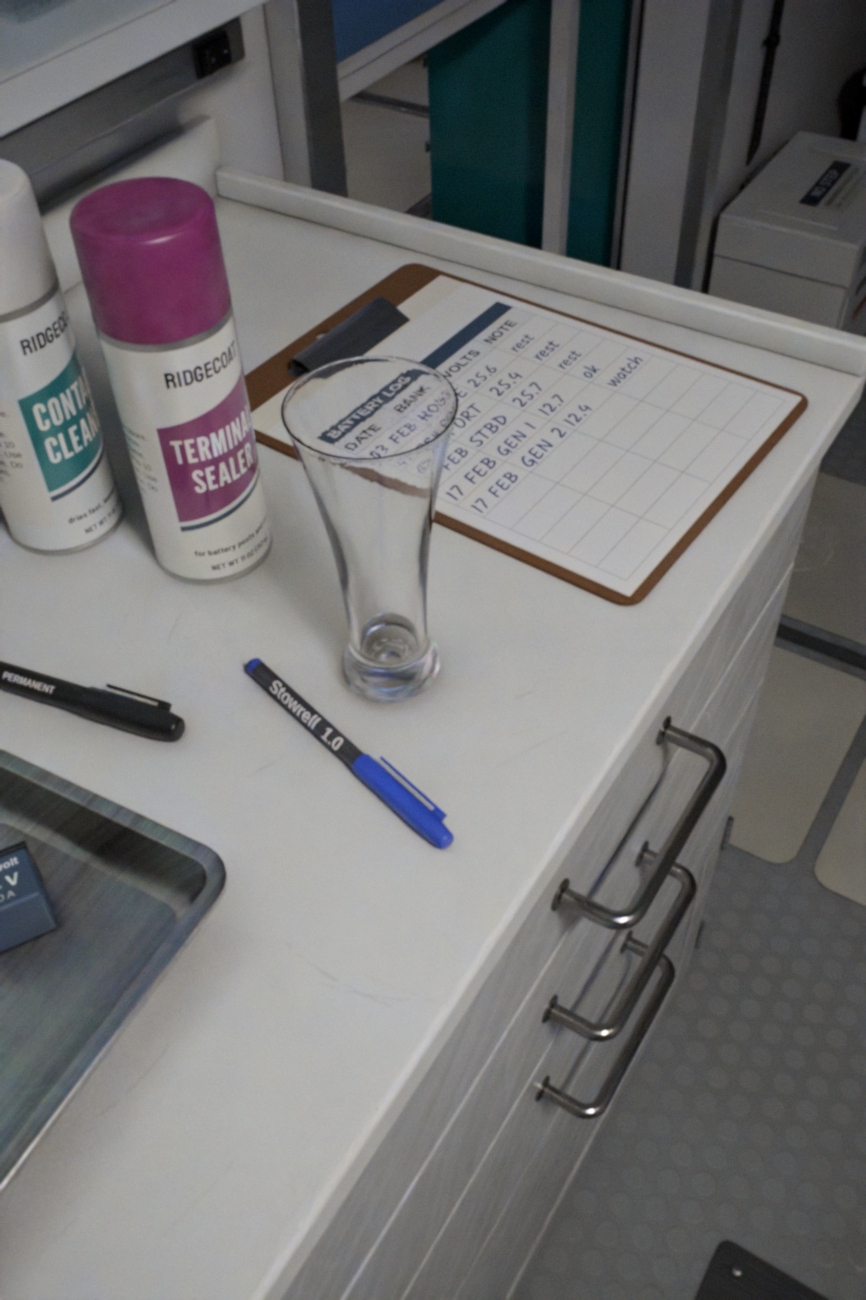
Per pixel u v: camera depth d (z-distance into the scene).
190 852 0.485
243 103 0.969
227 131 0.965
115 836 0.504
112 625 0.621
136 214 0.513
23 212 0.539
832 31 2.308
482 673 0.588
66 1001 0.469
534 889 0.510
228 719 0.573
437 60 2.137
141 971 0.449
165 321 0.525
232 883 0.509
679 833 0.638
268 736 0.565
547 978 0.677
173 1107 0.442
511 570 0.640
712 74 1.792
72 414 0.611
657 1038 1.349
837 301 2.028
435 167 2.287
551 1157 0.992
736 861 1.508
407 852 0.517
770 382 0.748
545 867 0.513
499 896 0.500
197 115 0.930
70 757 0.560
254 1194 0.419
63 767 0.556
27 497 0.631
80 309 0.845
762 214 2.032
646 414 0.727
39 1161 0.430
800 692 1.698
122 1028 0.434
